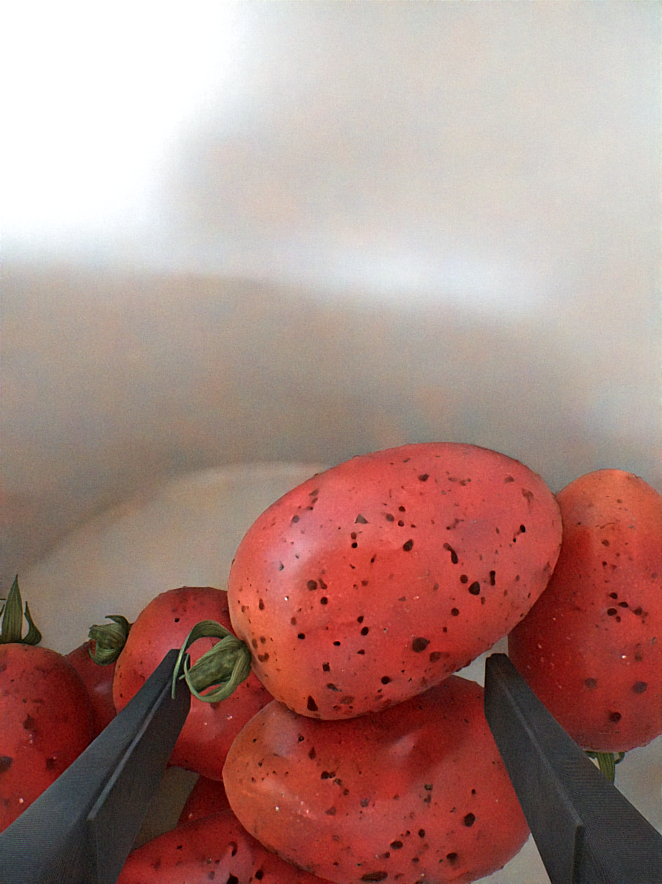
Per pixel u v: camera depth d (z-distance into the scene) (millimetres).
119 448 267
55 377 217
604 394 191
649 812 239
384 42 136
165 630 192
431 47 135
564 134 141
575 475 224
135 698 131
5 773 177
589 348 183
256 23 136
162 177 167
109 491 288
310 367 242
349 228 182
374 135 156
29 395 218
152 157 162
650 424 185
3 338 194
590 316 175
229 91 149
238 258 194
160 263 192
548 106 137
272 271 199
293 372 245
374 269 194
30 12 128
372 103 149
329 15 133
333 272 198
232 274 200
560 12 122
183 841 182
